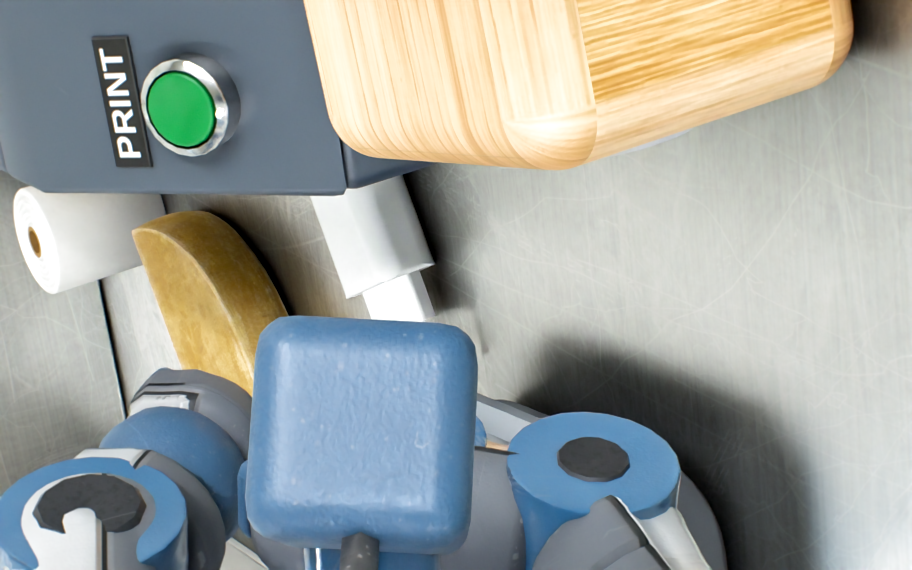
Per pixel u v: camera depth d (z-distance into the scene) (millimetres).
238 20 525
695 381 536
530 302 600
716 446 536
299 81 525
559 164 396
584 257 565
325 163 532
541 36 383
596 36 387
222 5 525
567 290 579
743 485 531
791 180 474
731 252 504
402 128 431
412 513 142
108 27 543
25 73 561
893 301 455
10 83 570
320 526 142
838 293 472
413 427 143
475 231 616
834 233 466
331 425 143
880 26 432
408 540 142
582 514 230
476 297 628
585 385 586
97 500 248
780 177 477
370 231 632
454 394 143
